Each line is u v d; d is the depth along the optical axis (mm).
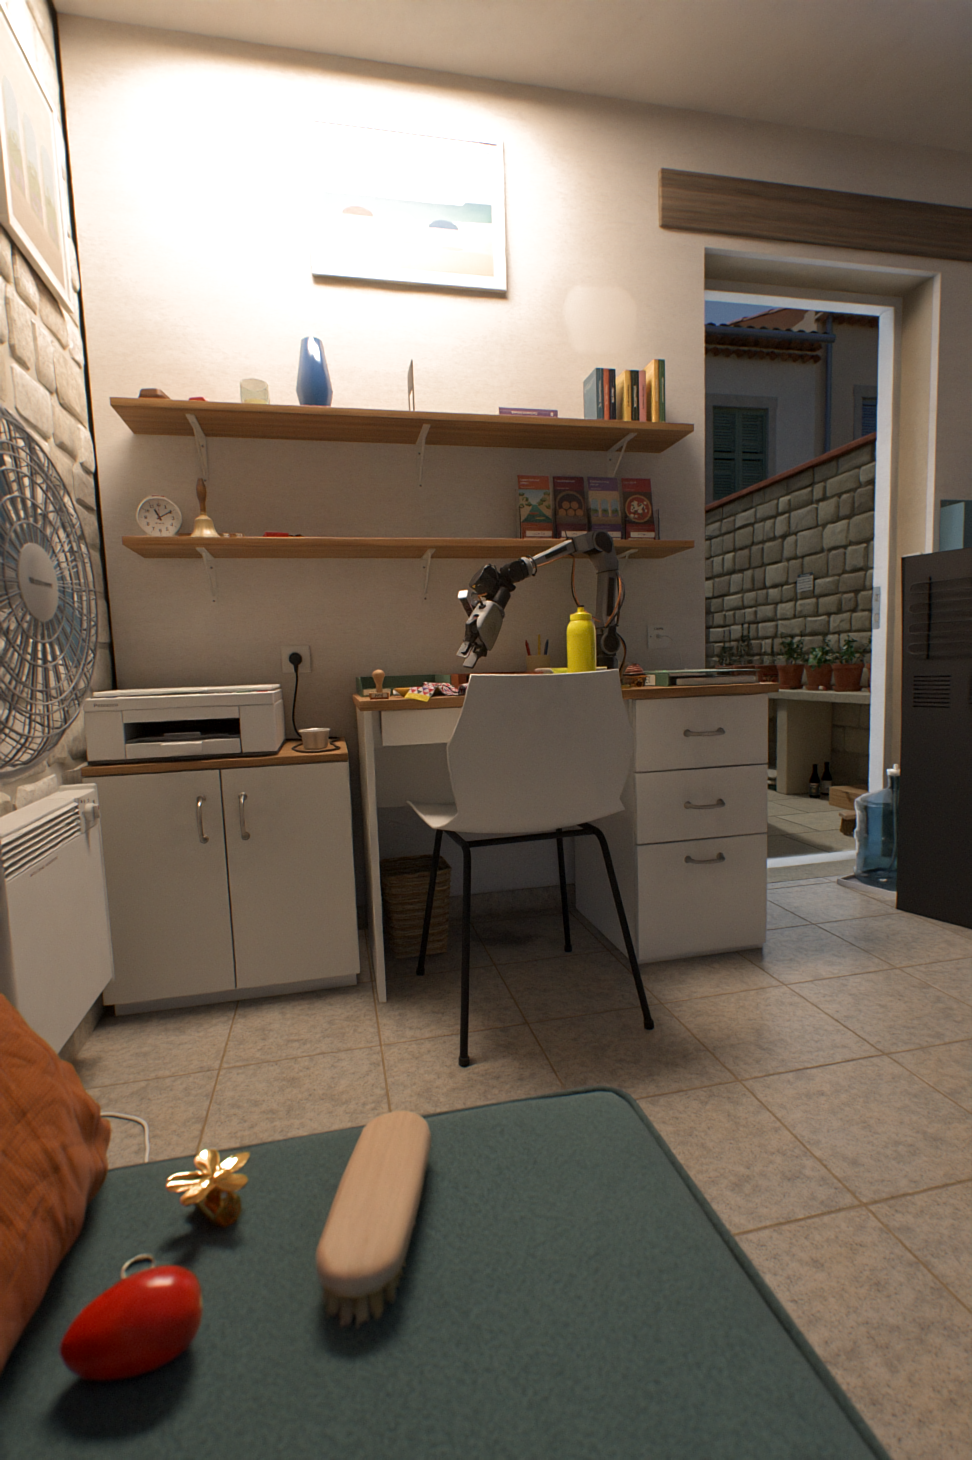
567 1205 521
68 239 1854
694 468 2385
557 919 2303
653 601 2397
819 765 4266
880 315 2759
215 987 1742
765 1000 1714
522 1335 422
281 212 2030
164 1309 398
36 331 1613
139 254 1960
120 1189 548
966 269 2545
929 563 2119
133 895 1679
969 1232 1011
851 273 2510
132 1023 1705
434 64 2065
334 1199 492
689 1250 478
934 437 2587
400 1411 380
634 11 1917
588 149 2207
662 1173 552
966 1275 942
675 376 2340
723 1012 1663
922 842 2205
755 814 1955
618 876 2019
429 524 2206
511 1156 573
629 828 1924
